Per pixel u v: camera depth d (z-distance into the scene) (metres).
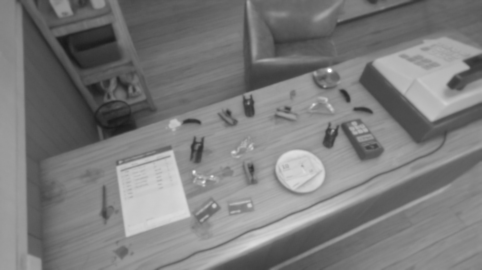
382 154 1.040
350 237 1.792
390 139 1.076
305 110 1.160
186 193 0.970
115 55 1.948
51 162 1.047
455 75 0.878
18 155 0.925
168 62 2.719
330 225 1.242
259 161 1.034
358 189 0.967
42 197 0.971
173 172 1.014
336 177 0.993
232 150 1.061
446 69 1.003
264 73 1.661
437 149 1.039
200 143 1.033
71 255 0.865
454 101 0.924
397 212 1.768
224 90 2.505
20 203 0.841
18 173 0.888
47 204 0.957
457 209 1.879
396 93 1.073
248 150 1.018
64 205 0.954
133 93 2.288
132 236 0.893
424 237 1.784
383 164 1.018
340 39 2.863
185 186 0.985
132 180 0.999
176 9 3.206
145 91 2.195
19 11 1.411
